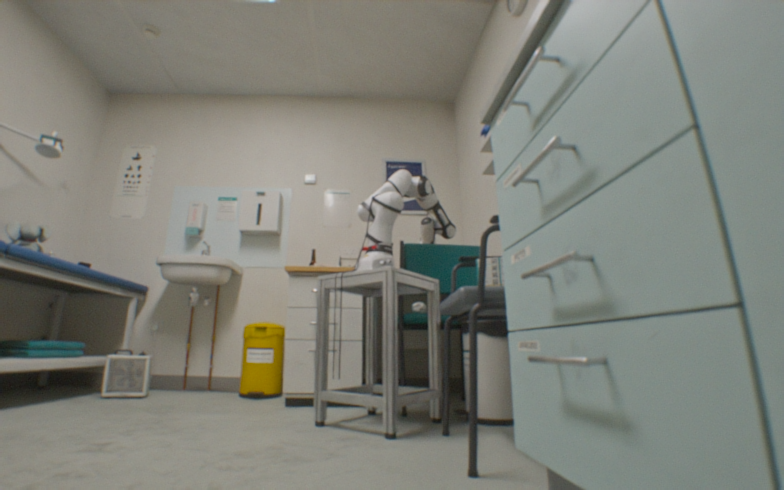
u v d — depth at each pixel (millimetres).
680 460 361
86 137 2766
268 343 2315
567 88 596
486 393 1520
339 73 2876
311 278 2106
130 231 2742
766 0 283
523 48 715
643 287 427
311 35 2499
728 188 322
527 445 706
